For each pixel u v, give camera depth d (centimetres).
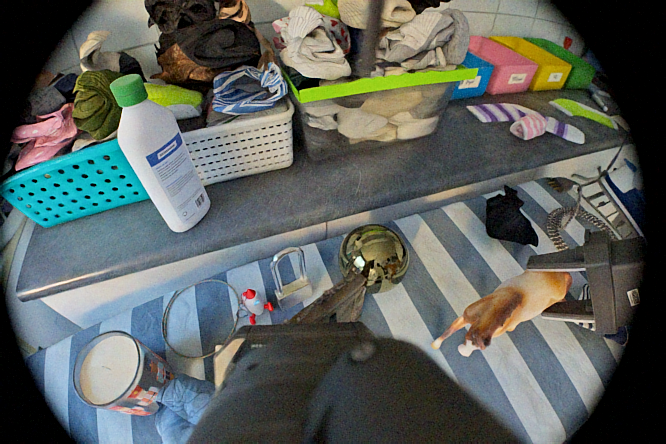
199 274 50.8
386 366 5.8
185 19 46.8
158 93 36.1
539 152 55.7
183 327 39.1
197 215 43.3
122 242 42.2
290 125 46.2
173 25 45.5
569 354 34.9
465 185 54.9
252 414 7.2
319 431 5.9
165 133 33.1
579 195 53.8
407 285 42.9
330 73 40.3
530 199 54.4
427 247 47.3
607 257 22.5
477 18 80.3
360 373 6.0
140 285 47.7
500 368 34.6
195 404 28.0
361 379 5.8
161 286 49.8
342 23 45.9
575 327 37.3
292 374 9.4
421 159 53.9
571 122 64.8
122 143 30.3
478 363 35.2
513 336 37.2
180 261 46.6
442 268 44.6
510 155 54.8
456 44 43.1
